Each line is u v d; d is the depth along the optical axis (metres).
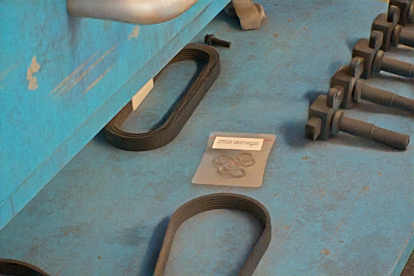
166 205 1.354
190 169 1.416
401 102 1.468
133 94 0.508
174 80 1.617
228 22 1.762
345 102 1.496
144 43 0.496
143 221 1.330
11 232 1.335
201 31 1.743
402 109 1.472
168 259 1.263
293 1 1.806
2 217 0.429
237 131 1.482
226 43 1.683
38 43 0.421
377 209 1.305
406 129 1.447
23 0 0.407
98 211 1.356
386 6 1.761
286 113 1.510
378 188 1.341
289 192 1.352
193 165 1.423
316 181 1.367
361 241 1.256
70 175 1.430
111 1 0.424
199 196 1.363
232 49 1.682
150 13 0.419
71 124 0.452
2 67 0.402
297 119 1.494
